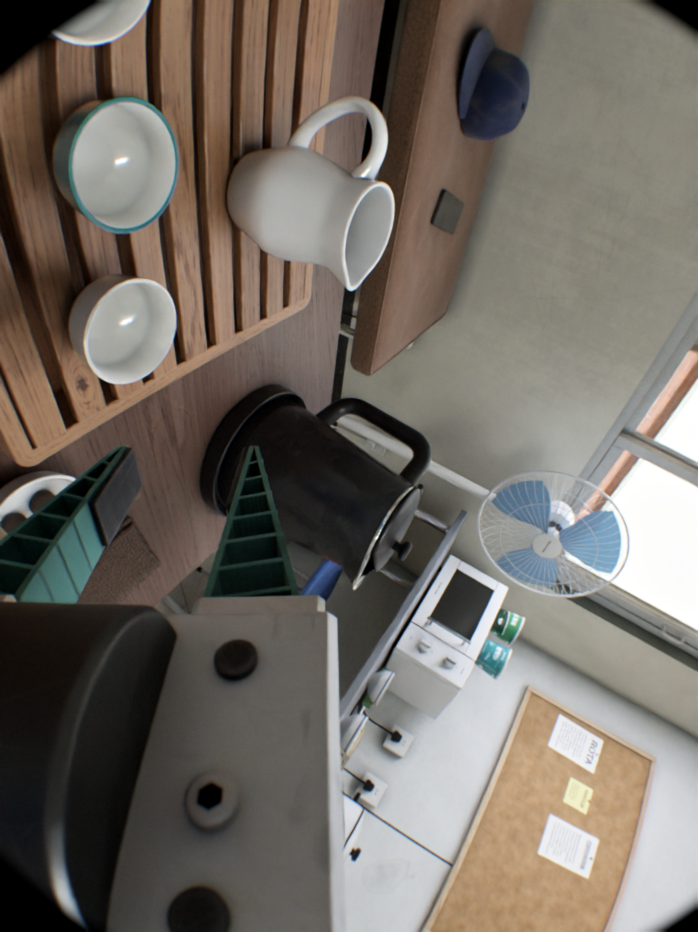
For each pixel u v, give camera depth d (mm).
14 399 246
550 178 1061
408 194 829
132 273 278
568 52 886
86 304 228
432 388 1593
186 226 291
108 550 437
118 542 445
